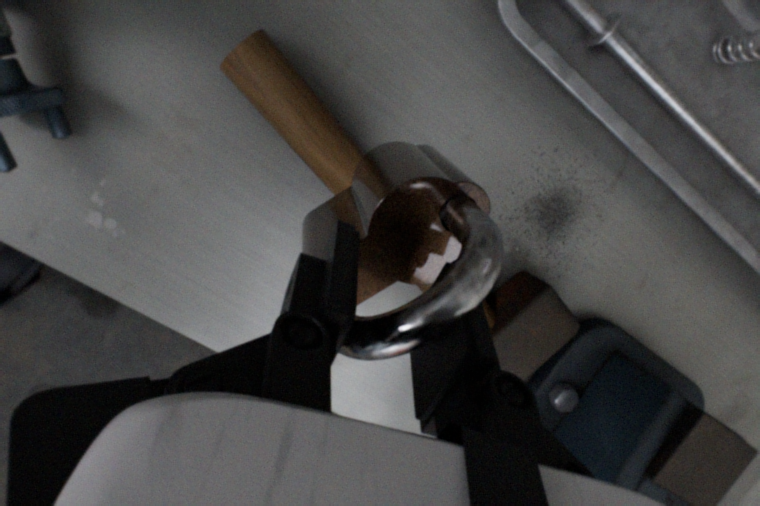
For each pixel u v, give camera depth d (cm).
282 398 8.4
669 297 37.4
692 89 33.3
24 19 24.6
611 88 32.0
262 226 29.5
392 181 16.1
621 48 29.5
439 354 12.8
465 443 7.2
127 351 118.5
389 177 16.6
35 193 26.5
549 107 31.7
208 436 5.9
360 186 18.8
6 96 21.5
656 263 36.4
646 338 37.8
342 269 11.7
